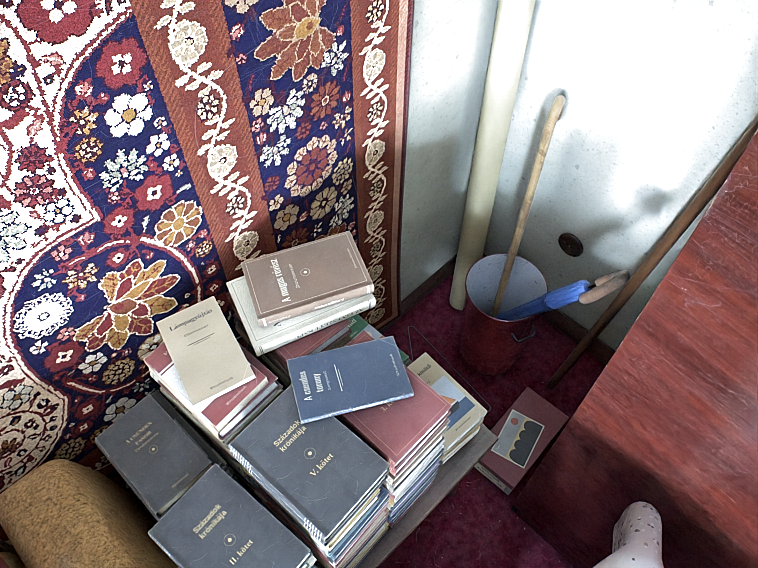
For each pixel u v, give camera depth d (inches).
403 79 49.30
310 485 34.57
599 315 73.31
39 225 32.72
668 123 50.72
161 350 39.88
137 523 43.27
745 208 23.94
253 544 34.44
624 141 55.26
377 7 41.96
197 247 43.31
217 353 39.26
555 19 52.73
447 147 63.19
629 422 39.19
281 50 37.65
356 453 35.62
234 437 40.06
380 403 37.43
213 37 33.48
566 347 79.56
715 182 46.35
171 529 34.90
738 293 26.59
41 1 25.75
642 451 39.91
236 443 36.03
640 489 42.89
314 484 34.60
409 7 44.10
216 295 48.46
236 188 42.58
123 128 32.69
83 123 30.79
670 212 56.21
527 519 65.90
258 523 35.11
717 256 26.38
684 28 44.73
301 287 41.43
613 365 37.05
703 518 38.69
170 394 41.72
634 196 58.29
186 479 39.60
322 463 35.29
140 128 33.51
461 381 76.96
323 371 38.31
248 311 41.53
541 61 56.72
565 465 50.15
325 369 38.40
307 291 41.24
